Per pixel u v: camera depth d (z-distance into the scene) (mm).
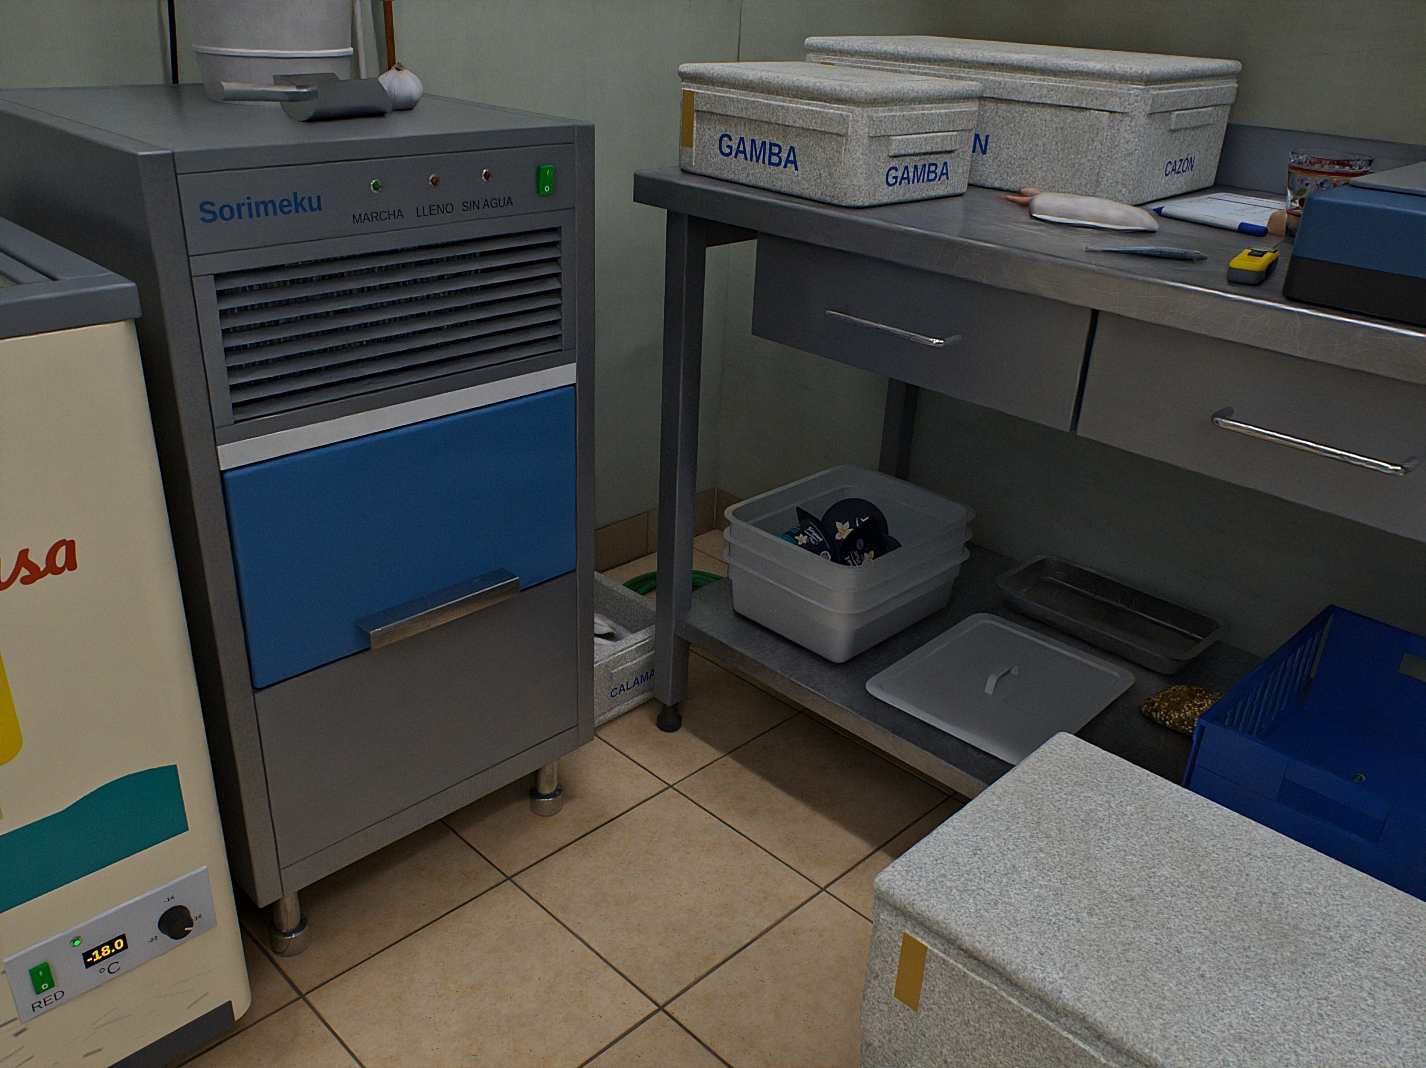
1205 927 882
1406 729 1527
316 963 1440
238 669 1224
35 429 942
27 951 1088
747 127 1424
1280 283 1086
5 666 988
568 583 1527
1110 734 1564
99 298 943
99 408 972
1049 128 1437
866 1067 995
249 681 1238
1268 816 1276
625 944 1488
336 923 1500
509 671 1506
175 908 1180
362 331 1201
